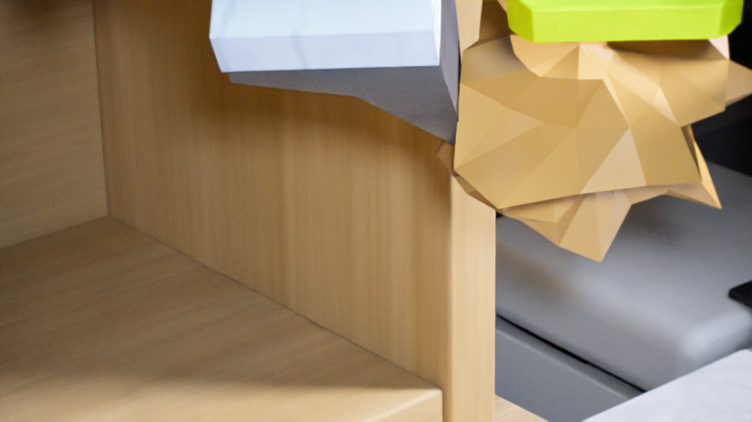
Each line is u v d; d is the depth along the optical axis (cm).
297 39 31.8
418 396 54.3
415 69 33.1
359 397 54.3
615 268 72.6
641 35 29.1
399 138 53.4
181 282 61.7
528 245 74.7
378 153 54.3
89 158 66.0
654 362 68.6
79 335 58.2
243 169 59.9
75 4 63.9
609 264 72.9
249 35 31.8
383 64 32.5
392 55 32.2
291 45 32.0
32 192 64.8
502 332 75.7
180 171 62.8
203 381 55.3
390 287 55.5
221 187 61.1
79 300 60.6
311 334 58.1
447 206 52.6
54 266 63.0
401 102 35.1
